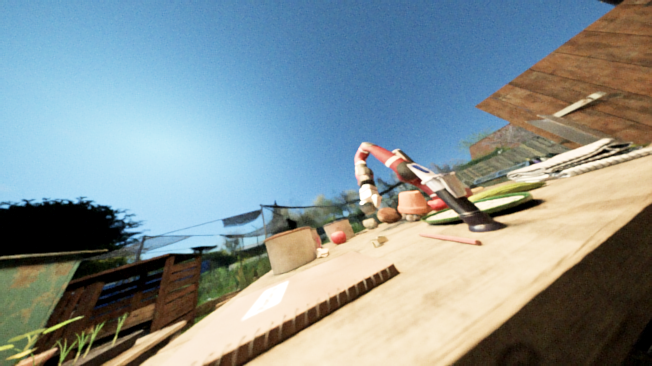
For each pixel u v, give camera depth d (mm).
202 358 83
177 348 126
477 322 60
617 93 937
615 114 952
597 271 75
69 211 9422
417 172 223
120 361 427
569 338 57
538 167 358
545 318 61
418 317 72
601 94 947
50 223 8466
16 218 7691
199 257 2384
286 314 102
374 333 72
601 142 309
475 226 168
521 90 1258
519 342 55
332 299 106
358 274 133
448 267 111
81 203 9890
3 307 601
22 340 610
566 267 75
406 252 179
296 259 328
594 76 990
